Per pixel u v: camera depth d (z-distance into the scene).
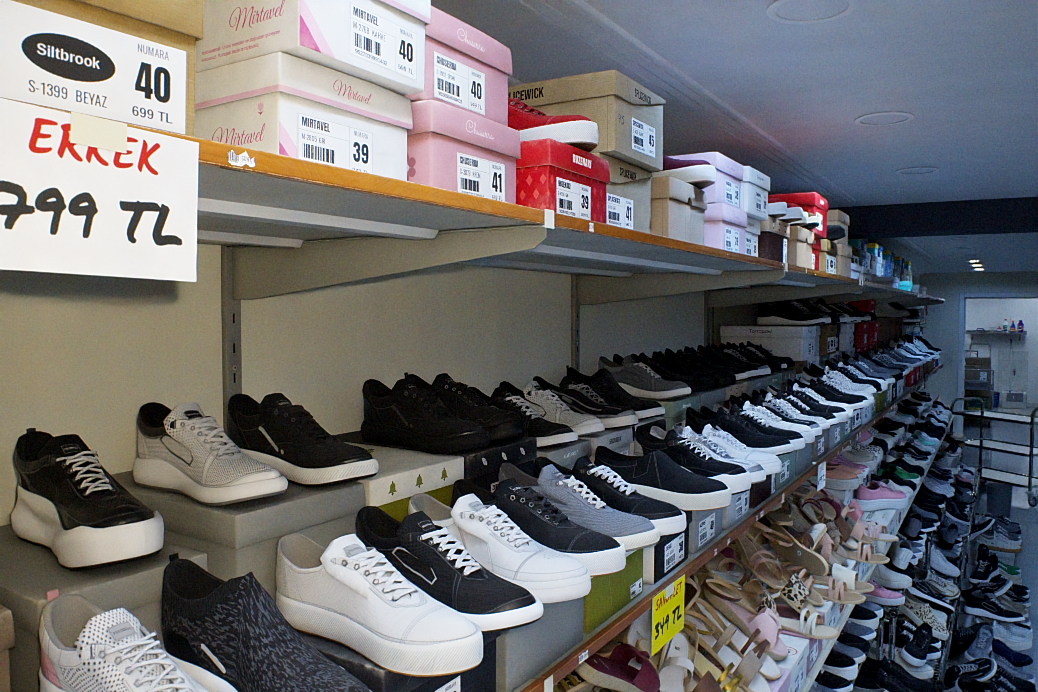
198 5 0.584
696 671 1.657
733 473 1.566
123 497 0.834
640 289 2.244
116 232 0.512
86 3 0.515
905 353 5.104
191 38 0.585
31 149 0.464
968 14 1.469
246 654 0.704
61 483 0.837
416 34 0.811
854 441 3.056
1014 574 5.330
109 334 1.144
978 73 1.838
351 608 0.823
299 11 0.677
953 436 6.945
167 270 0.545
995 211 3.875
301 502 0.970
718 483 1.476
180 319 1.245
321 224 0.896
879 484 3.326
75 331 1.100
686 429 1.770
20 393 1.037
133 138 0.520
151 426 1.015
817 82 1.943
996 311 15.485
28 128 0.462
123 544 0.771
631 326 2.716
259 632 0.714
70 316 1.094
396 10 0.784
